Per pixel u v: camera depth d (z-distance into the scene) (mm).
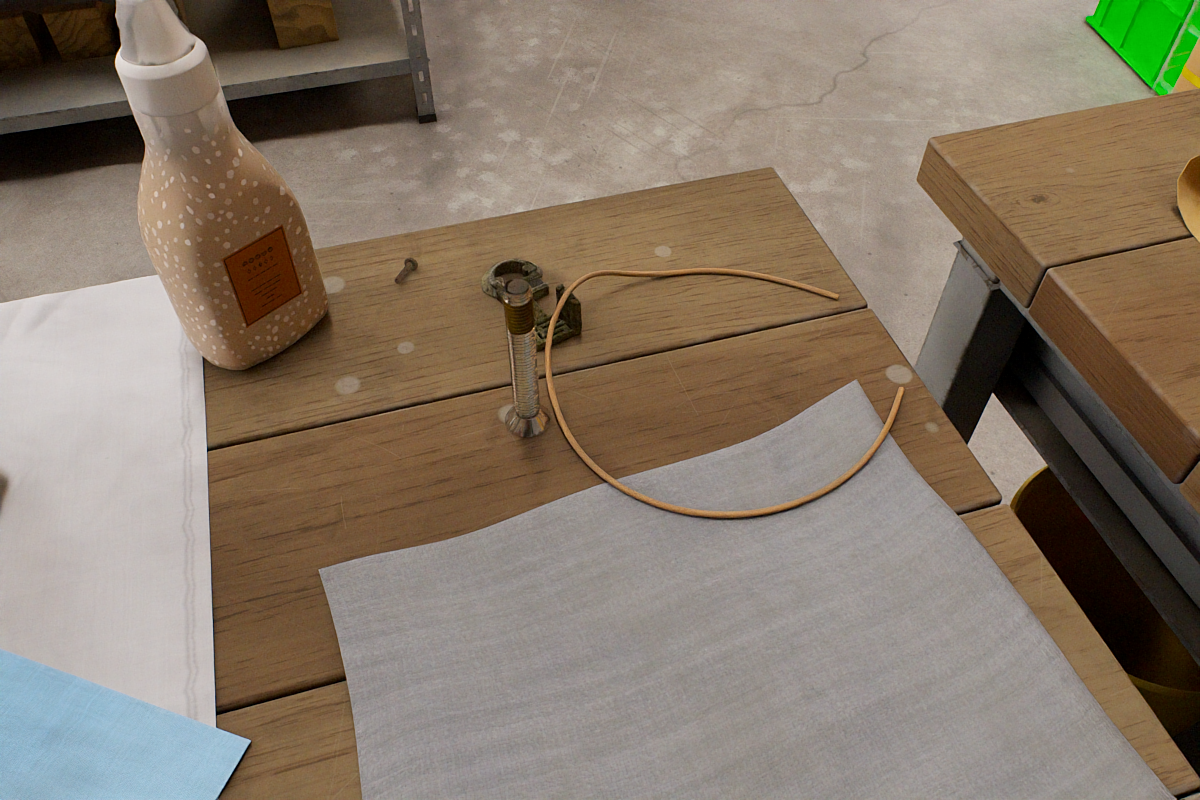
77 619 397
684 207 580
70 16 1854
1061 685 381
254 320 469
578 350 501
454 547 421
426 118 2034
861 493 441
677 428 467
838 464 452
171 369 489
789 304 525
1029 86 2153
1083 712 374
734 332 511
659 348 503
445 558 417
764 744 365
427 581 410
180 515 431
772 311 521
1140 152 620
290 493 440
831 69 2195
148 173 417
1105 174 604
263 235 447
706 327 513
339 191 1887
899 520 432
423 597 405
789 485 444
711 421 470
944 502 436
